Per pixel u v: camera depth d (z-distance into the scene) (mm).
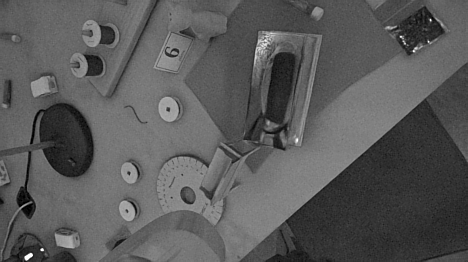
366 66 421
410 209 680
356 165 717
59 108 723
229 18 502
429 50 387
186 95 573
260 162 524
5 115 877
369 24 410
